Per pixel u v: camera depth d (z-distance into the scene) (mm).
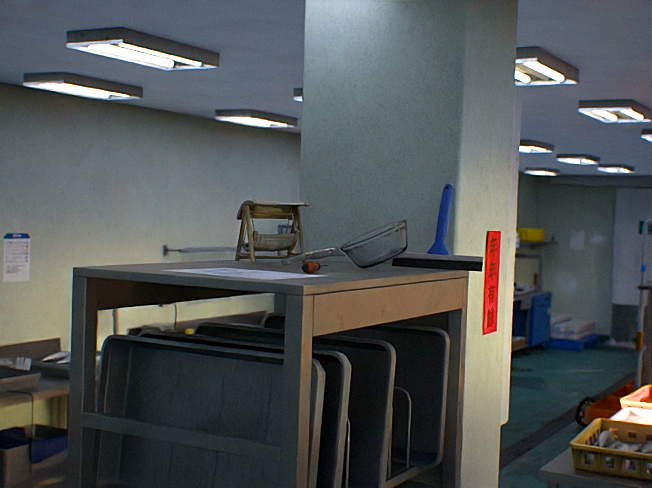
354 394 2290
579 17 3337
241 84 5450
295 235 2534
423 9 2606
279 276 2000
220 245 7808
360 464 2265
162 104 6679
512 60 2887
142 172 6928
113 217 6684
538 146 8656
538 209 15255
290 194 8718
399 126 2644
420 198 2616
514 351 13418
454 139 2566
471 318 2689
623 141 8384
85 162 6421
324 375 1941
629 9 3186
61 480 5523
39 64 4953
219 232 7788
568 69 4321
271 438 2004
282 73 4953
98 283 2146
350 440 2284
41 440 5372
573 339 13672
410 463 2489
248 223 2469
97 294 2093
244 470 2028
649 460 3746
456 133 2563
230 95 6000
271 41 4024
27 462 5290
